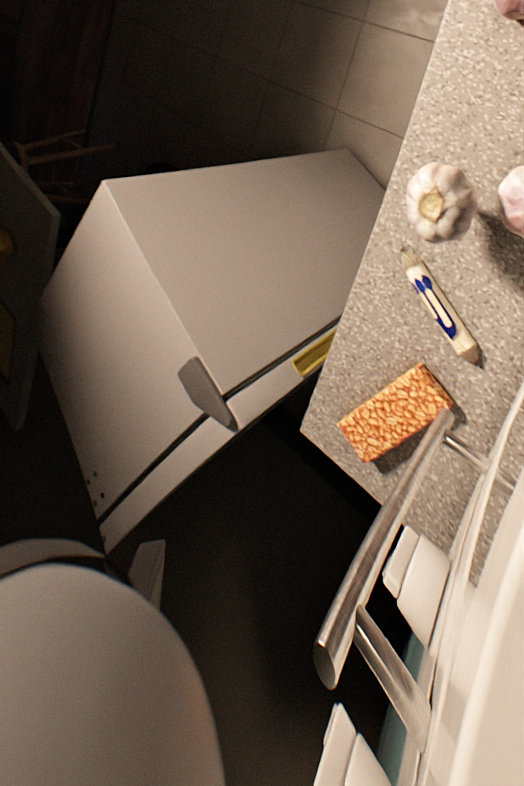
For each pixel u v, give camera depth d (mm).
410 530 295
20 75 2920
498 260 356
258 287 783
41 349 874
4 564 50
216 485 1205
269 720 865
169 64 2008
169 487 630
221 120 1803
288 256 897
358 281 424
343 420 405
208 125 1842
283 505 1204
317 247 973
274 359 677
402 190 408
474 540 204
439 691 161
